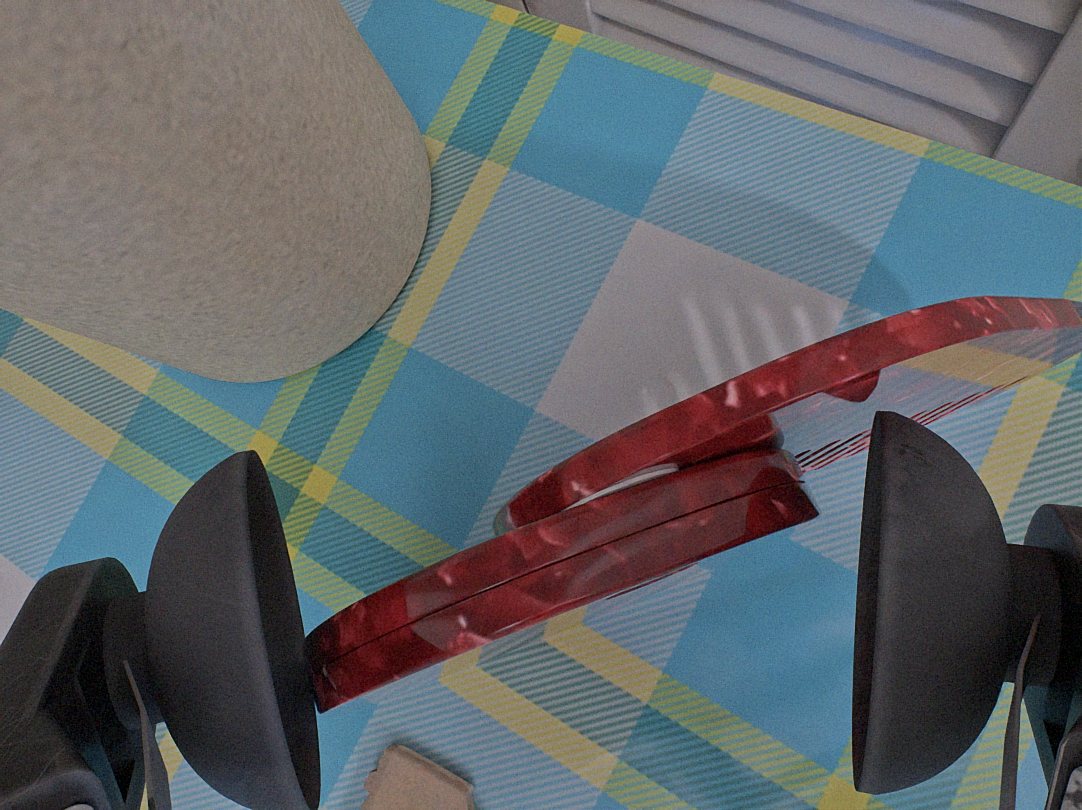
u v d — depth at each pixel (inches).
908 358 2.68
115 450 7.14
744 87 6.36
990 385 4.38
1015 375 4.38
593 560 2.78
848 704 5.20
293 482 6.61
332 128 5.02
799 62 14.99
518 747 5.67
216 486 2.98
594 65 6.76
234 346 5.79
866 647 3.84
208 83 3.98
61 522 7.12
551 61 6.87
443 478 6.28
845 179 5.98
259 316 5.52
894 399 3.48
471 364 6.43
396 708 5.96
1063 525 2.85
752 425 2.77
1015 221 5.60
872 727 2.59
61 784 2.06
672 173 6.35
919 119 14.31
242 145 4.35
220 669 2.62
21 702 2.35
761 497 3.04
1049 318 3.28
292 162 4.76
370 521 6.35
